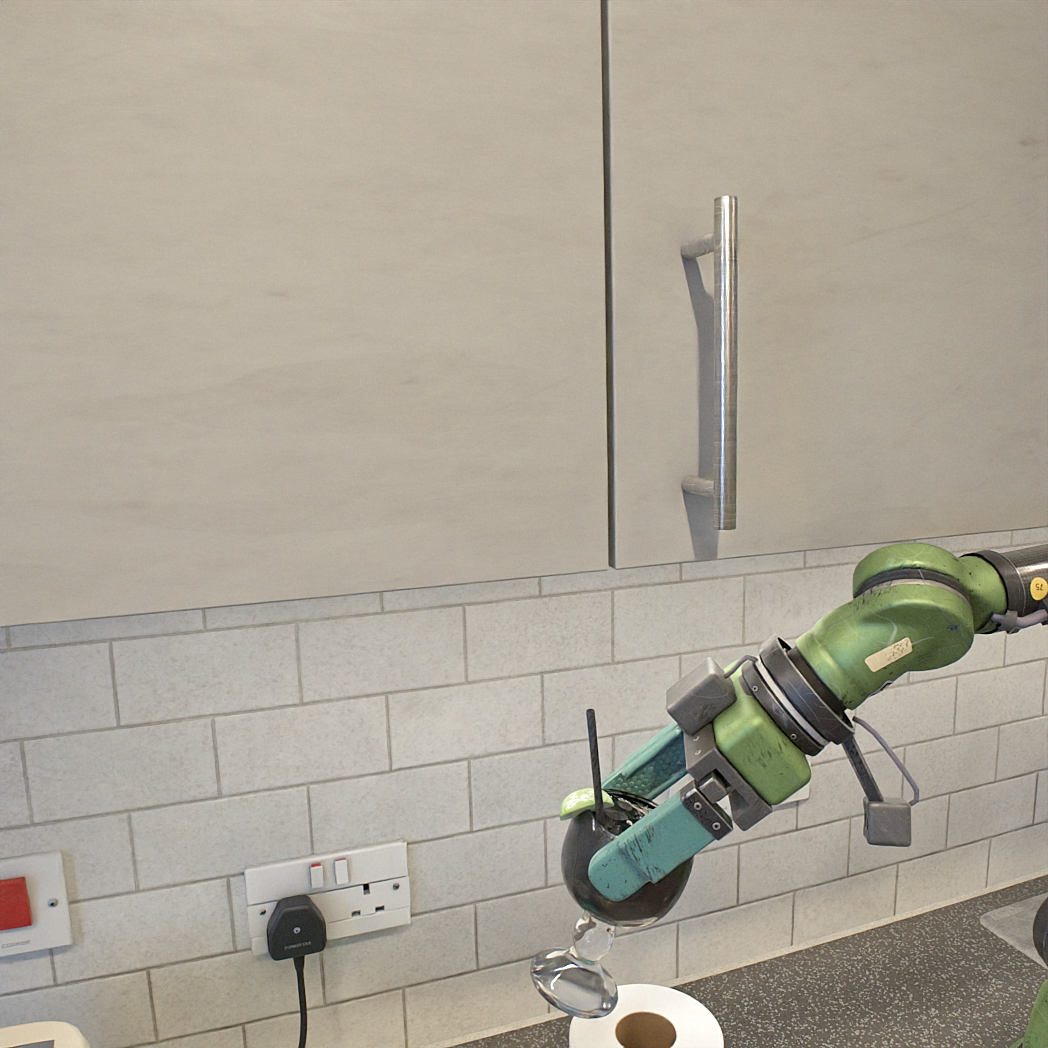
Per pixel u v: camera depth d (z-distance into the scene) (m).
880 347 0.516
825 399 0.508
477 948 0.840
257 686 0.738
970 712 1.021
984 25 0.514
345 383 0.415
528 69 0.425
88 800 0.703
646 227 0.456
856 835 0.985
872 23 0.487
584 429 0.459
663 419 0.474
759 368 0.490
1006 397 0.555
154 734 0.715
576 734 0.846
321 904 0.772
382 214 0.411
